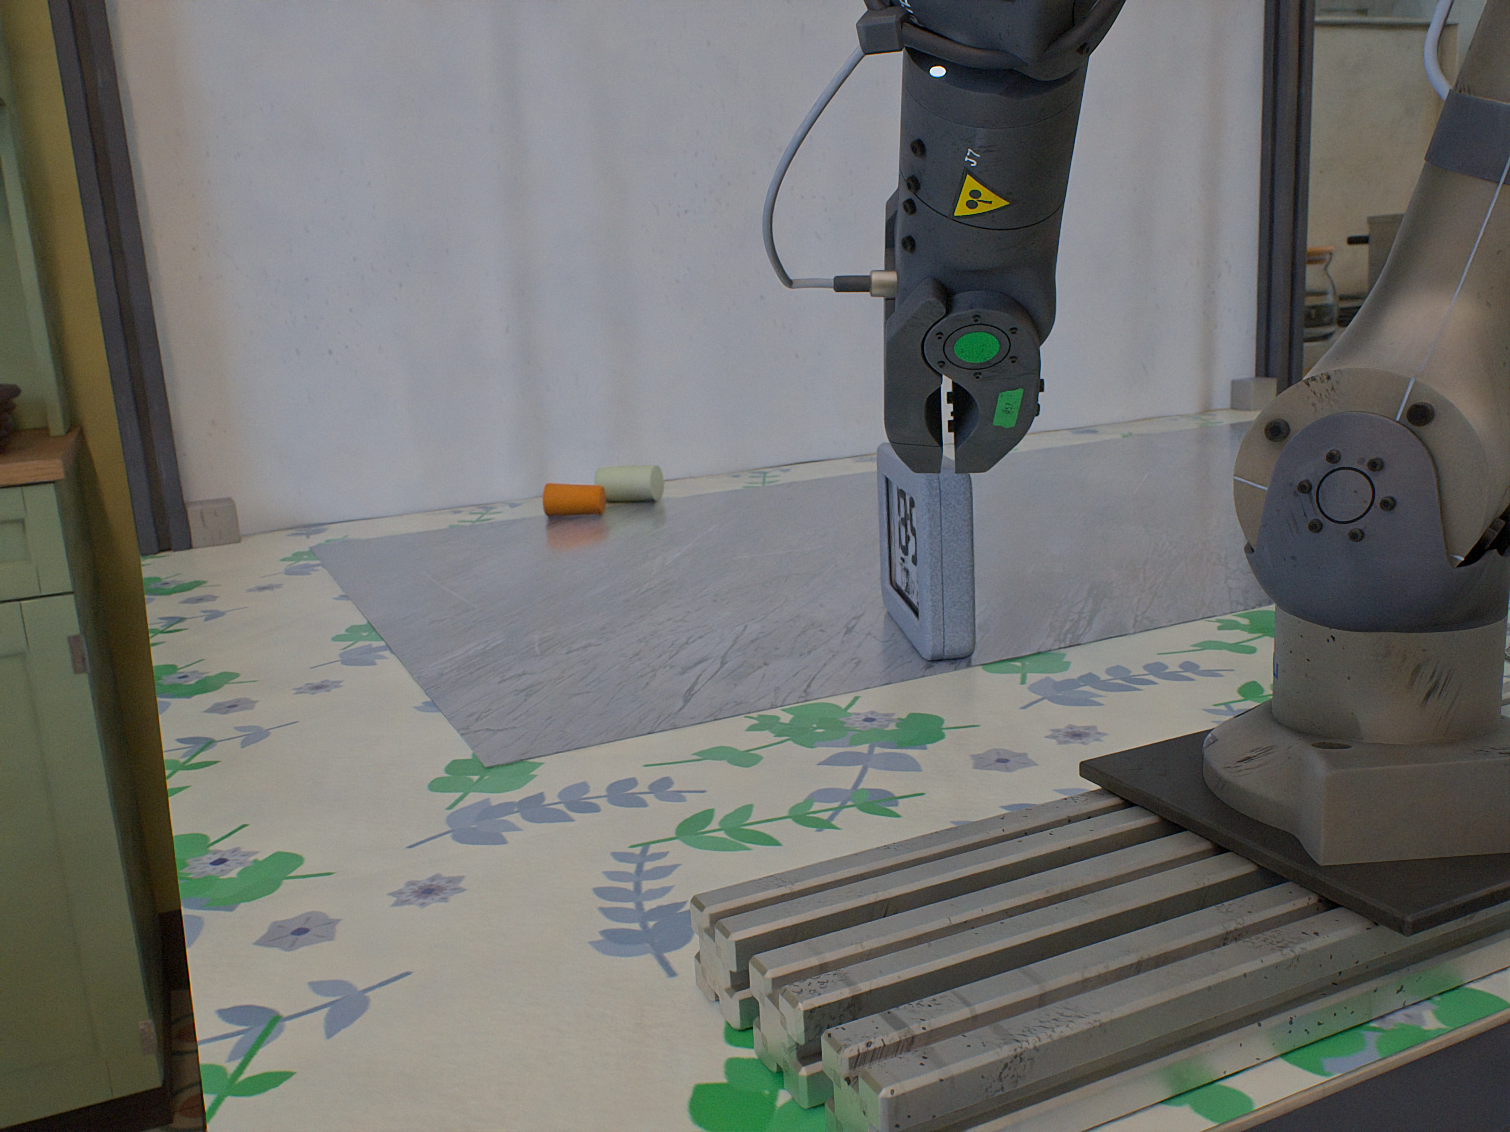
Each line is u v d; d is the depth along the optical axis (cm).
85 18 104.7
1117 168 152.2
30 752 155.5
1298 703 41.4
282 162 116.3
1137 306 157.3
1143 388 160.1
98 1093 165.1
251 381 118.2
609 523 114.3
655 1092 35.3
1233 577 84.0
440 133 121.0
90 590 175.3
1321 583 36.6
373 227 119.8
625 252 130.3
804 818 51.9
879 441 146.3
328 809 55.7
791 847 49.5
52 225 184.2
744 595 86.8
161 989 189.7
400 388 123.2
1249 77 157.9
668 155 130.2
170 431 111.8
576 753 60.4
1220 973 33.6
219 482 118.4
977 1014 32.7
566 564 99.2
